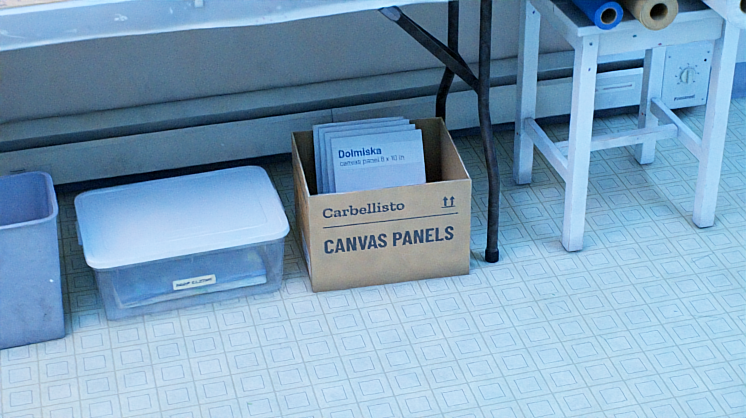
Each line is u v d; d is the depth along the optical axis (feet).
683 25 9.151
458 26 9.881
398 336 9.053
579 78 9.110
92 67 10.258
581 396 8.501
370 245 9.365
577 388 8.568
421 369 8.755
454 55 9.770
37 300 8.851
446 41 10.897
